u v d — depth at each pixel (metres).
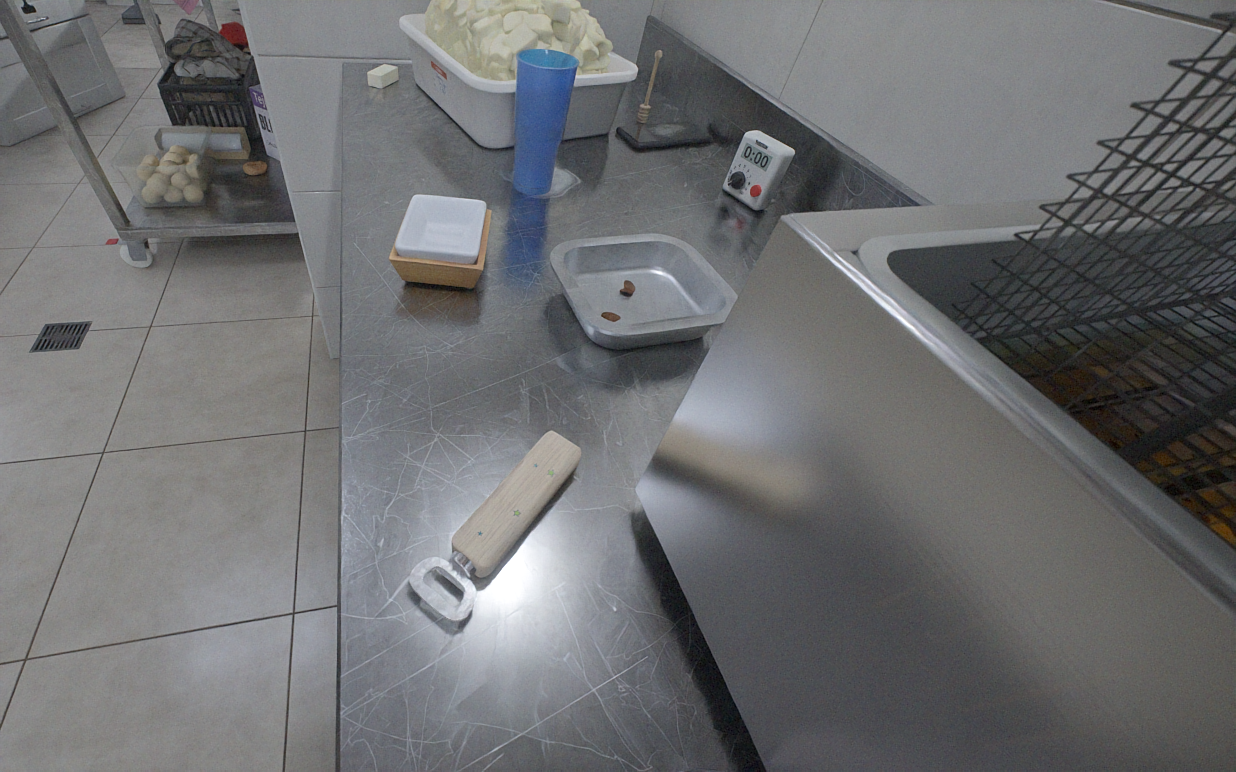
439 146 0.785
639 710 0.295
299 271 1.933
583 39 0.761
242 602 1.122
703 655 0.318
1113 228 0.153
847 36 0.642
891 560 0.178
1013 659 0.145
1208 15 0.365
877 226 0.206
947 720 0.166
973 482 0.149
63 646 1.038
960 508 0.154
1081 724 0.132
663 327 0.469
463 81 0.728
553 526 0.369
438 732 0.280
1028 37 0.466
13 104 2.370
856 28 0.629
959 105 0.527
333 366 1.618
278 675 1.034
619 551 0.360
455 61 0.752
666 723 0.292
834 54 0.663
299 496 1.305
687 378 0.484
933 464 0.160
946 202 0.549
